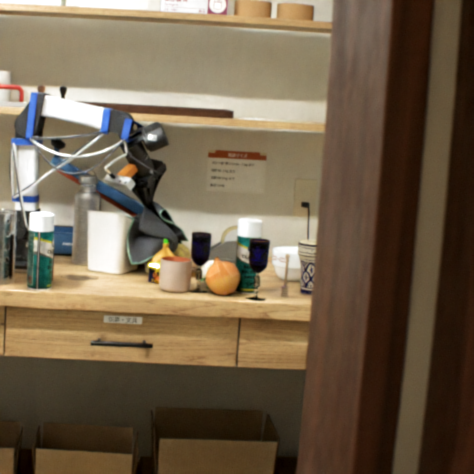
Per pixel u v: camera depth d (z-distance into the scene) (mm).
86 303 2533
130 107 2933
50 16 3077
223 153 3194
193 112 2937
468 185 442
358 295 493
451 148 467
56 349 2571
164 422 2972
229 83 3167
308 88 3172
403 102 460
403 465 491
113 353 2574
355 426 482
